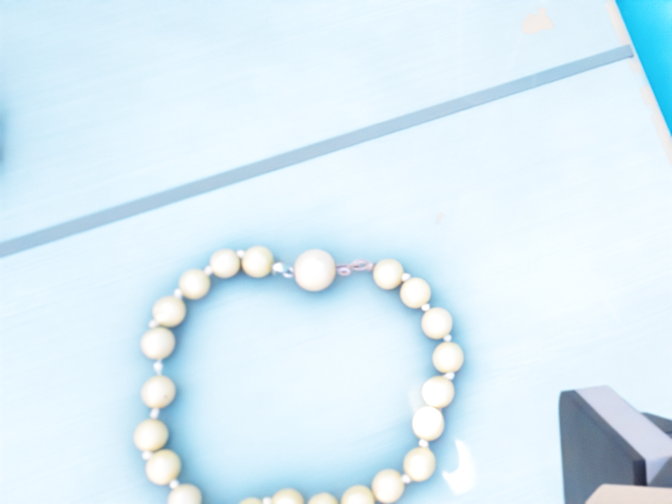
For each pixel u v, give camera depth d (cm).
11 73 23.3
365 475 21.4
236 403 21.6
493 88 24.4
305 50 24.2
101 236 22.4
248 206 22.9
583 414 13.8
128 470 21.0
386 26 24.6
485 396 22.2
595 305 23.1
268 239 22.7
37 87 23.3
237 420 21.5
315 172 23.3
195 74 23.8
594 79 24.8
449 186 23.6
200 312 22.1
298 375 21.9
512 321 22.7
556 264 23.3
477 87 24.4
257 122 23.6
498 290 22.9
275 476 21.2
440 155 23.8
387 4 24.8
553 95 24.5
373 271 22.8
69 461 20.9
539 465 21.9
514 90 24.4
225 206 22.9
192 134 23.3
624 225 23.7
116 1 24.1
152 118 23.3
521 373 22.4
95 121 23.2
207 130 23.4
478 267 23.0
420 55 24.5
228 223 22.8
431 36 24.7
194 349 21.9
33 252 22.1
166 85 23.6
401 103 24.1
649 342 22.9
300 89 23.9
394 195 23.4
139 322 21.9
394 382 22.1
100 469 20.9
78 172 22.8
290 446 21.5
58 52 23.6
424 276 22.9
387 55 24.4
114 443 21.1
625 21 35.8
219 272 21.9
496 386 22.3
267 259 22.0
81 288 22.0
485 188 23.6
